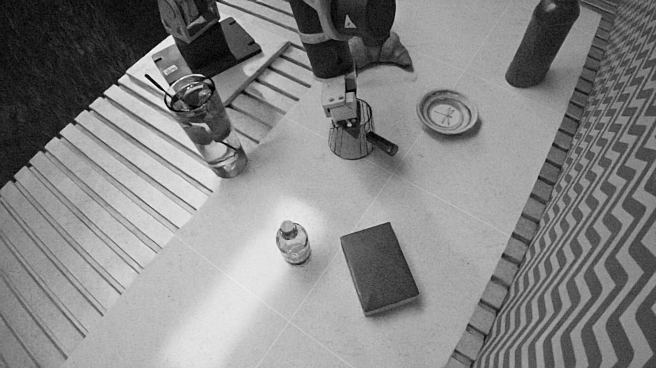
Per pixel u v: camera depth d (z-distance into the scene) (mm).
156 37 1905
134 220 534
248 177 558
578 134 542
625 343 168
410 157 561
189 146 595
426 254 486
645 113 301
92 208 548
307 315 455
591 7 731
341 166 559
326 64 442
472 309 448
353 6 352
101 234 539
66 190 567
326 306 460
